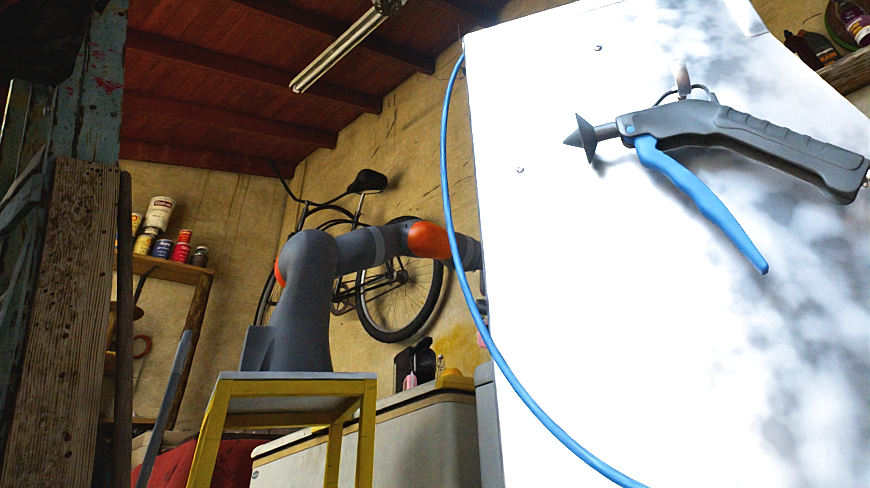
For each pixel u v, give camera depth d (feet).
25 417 2.816
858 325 0.874
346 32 10.626
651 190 1.120
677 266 1.009
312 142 14.103
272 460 6.480
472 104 1.419
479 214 1.207
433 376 7.085
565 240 1.107
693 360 0.908
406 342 9.332
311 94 12.262
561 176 1.204
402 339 8.991
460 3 11.209
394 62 12.048
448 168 10.745
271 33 10.928
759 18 1.314
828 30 6.555
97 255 3.370
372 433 4.236
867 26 5.793
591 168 1.194
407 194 11.314
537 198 1.187
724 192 1.071
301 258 5.150
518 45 1.507
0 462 2.726
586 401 0.916
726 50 1.286
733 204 1.051
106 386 10.198
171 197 12.866
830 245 0.957
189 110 12.000
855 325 0.875
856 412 0.811
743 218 1.029
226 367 11.820
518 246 1.129
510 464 0.893
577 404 0.917
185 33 10.312
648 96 1.270
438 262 9.183
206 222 13.157
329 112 13.972
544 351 0.985
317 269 5.129
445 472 4.774
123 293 3.347
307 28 10.382
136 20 9.737
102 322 3.217
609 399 0.908
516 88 1.408
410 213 10.940
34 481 2.736
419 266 10.004
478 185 1.255
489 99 1.412
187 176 13.419
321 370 4.620
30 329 2.990
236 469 7.044
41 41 3.493
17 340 2.983
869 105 5.996
